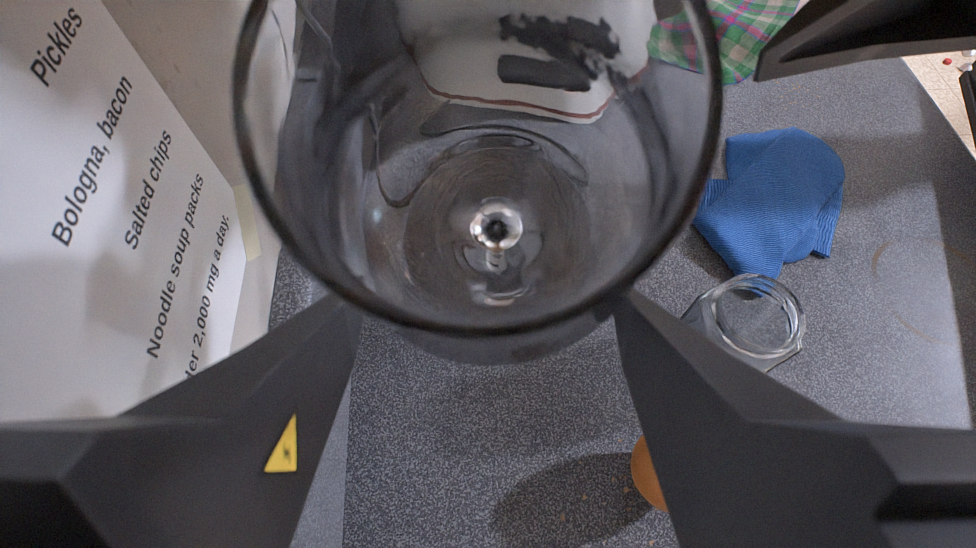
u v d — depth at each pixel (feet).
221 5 0.781
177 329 0.606
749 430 0.240
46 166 0.426
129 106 0.542
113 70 0.519
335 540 0.964
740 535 0.252
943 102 6.179
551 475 1.082
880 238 1.416
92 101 0.486
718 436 0.267
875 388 1.197
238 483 0.251
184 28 0.669
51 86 0.436
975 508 0.168
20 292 0.393
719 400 0.264
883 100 1.705
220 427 0.233
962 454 0.168
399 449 1.100
